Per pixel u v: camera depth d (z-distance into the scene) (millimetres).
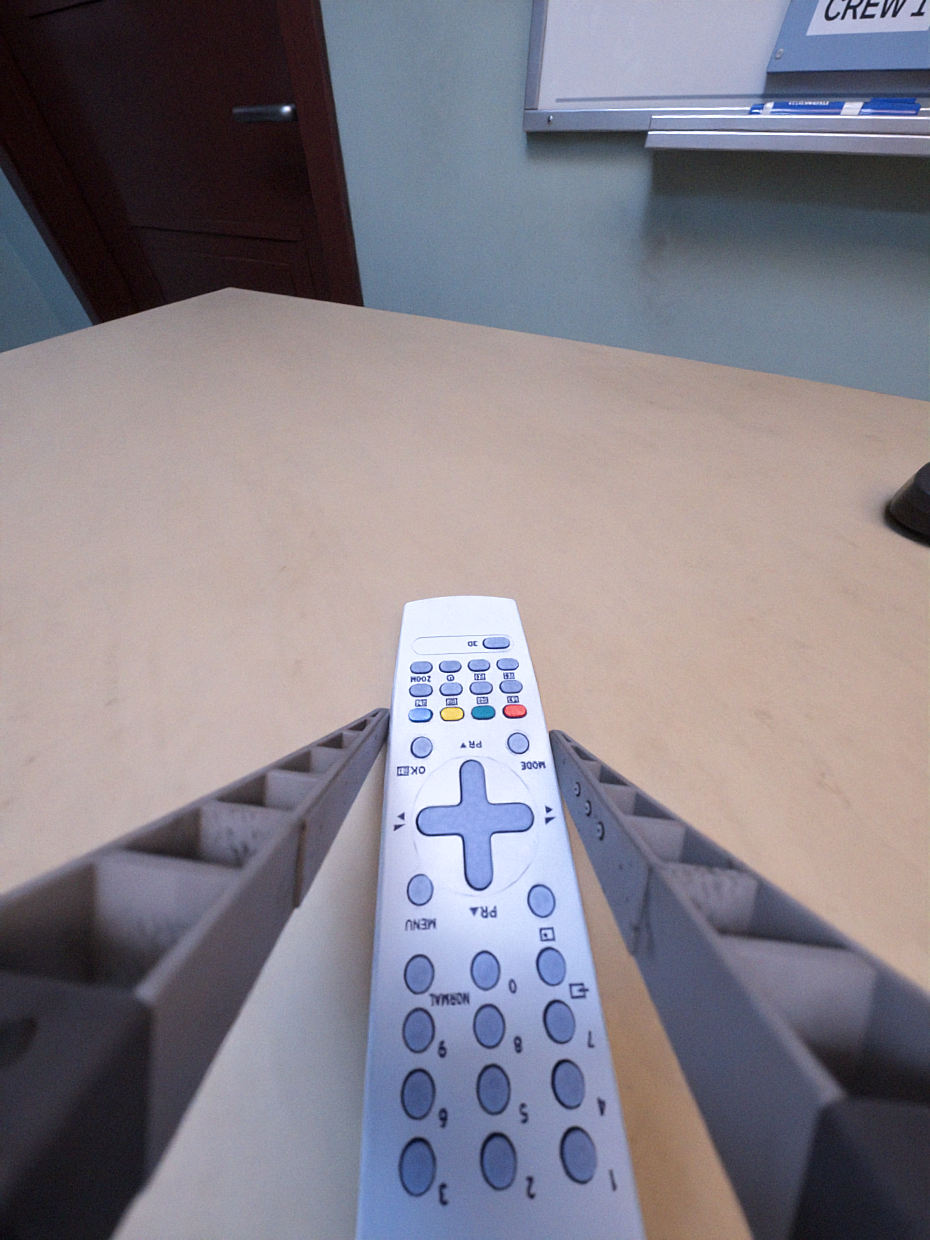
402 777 121
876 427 312
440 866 106
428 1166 74
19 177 888
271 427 312
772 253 428
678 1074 96
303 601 196
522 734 130
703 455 284
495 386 362
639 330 534
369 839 129
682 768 144
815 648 177
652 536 226
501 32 415
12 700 161
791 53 328
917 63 303
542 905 100
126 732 153
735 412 328
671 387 360
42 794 138
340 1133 90
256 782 80
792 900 60
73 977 51
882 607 192
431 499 250
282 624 186
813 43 320
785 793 138
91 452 289
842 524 233
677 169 421
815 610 191
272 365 397
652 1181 86
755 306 463
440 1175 74
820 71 328
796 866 124
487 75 442
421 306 657
